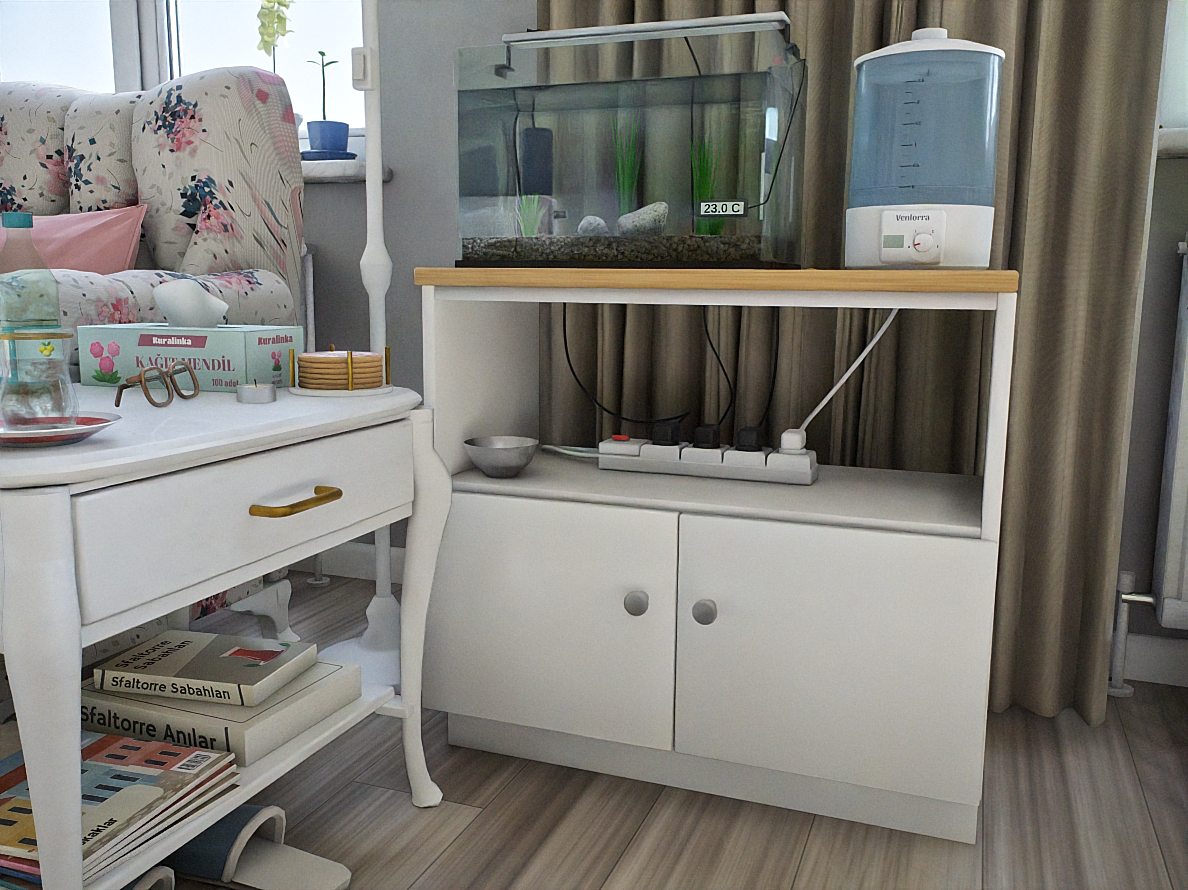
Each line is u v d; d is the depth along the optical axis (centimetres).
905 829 123.0
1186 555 155.3
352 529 109.1
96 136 174.3
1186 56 161.7
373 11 155.8
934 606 111.3
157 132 169.4
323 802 128.5
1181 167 160.0
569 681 128.4
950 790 113.5
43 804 74.9
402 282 211.3
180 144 167.8
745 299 115.9
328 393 111.4
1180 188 160.4
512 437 141.3
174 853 112.0
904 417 151.3
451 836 120.9
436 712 155.2
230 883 110.0
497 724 141.2
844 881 112.8
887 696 114.5
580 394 170.6
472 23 198.0
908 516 115.6
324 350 220.4
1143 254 136.7
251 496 92.7
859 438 151.8
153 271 144.0
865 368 150.1
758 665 119.3
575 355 169.1
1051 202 143.5
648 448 139.2
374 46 156.6
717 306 156.6
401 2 202.6
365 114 158.2
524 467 136.2
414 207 207.9
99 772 99.6
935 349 146.4
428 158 205.3
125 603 79.7
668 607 122.3
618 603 124.5
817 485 132.6
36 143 179.5
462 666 133.7
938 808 121.3
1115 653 165.2
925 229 112.8
